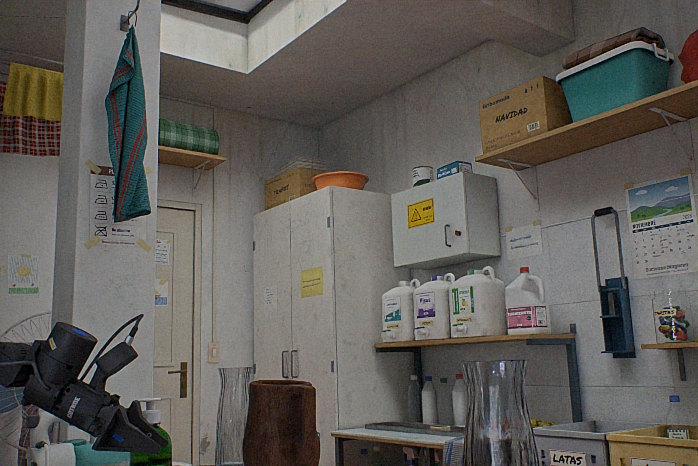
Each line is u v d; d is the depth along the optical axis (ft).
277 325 12.849
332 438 11.145
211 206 13.762
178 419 12.700
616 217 9.207
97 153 5.566
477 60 11.816
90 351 3.157
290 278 12.618
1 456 10.808
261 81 13.024
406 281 11.638
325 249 11.776
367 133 14.197
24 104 8.987
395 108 13.522
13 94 8.929
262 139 14.767
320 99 14.003
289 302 12.575
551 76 10.512
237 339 13.619
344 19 10.774
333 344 11.350
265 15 12.281
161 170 13.243
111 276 5.468
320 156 15.564
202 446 12.817
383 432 10.446
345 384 11.352
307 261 12.203
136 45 5.690
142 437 3.020
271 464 3.554
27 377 3.182
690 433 8.185
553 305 10.101
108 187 5.569
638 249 9.085
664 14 9.099
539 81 9.504
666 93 7.907
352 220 12.023
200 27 12.217
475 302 9.981
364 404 11.517
